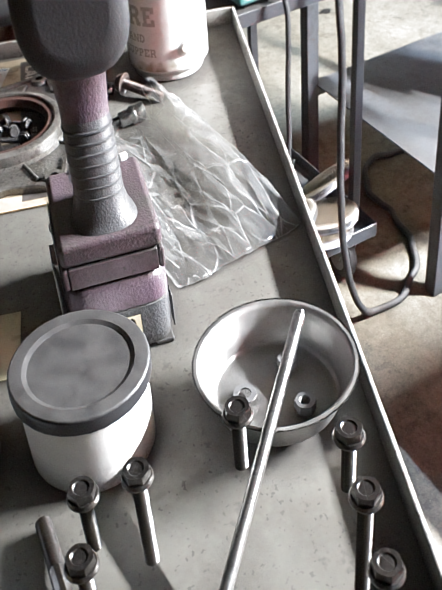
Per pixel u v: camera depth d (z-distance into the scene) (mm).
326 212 1874
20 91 893
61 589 460
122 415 497
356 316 1902
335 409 510
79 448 501
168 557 488
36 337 541
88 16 477
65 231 568
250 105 871
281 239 699
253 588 468
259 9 1532
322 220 1842
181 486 524
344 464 430
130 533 502
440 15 3018
